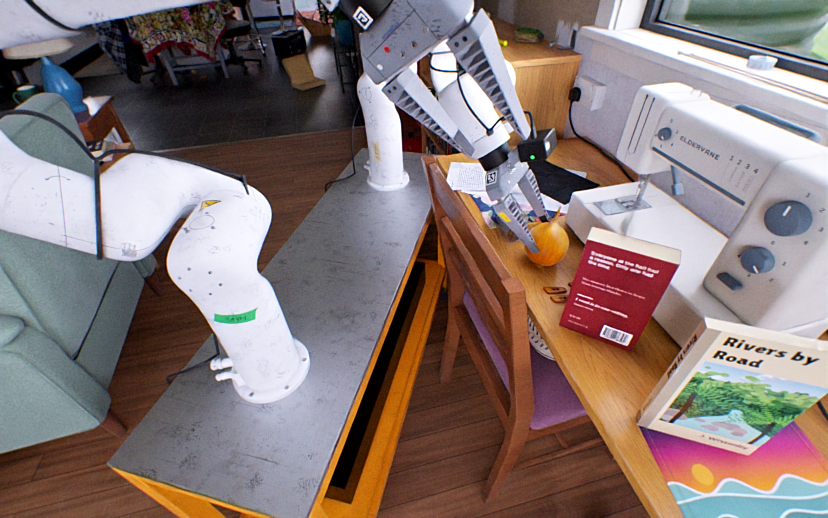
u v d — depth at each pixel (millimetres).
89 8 263
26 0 268
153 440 580
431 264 1543
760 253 478
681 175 931
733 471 468
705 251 650
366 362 674
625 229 701
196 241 442
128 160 478
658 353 599
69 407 1060
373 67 384
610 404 538
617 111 1099
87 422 1115
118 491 1143
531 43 1302
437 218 906
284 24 6016
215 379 656
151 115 3489
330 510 901
